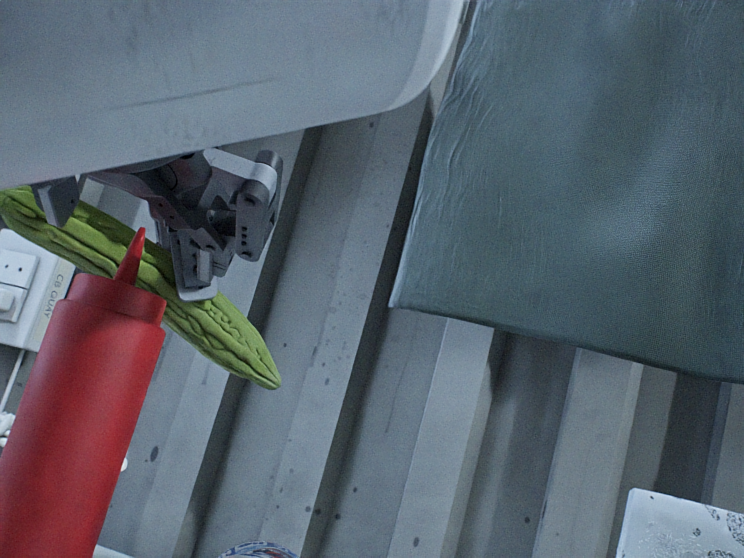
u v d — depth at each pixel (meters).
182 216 0.398
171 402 0.921
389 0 0.148
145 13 0.132
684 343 0.672
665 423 0.768
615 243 0.697
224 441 0.886
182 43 0.138
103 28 0.131
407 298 0.744
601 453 0.756
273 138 0.958
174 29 0.136
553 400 0.803
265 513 0.852
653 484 0.756
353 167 0.942
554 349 0.817
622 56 0.742
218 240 0.420
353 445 0.847
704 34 0.734
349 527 0.824
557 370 0.811
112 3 0.130
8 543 0.396
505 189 0.746
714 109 0.712
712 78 0.720
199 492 0.865
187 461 0.870
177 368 0.931
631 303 0.679
